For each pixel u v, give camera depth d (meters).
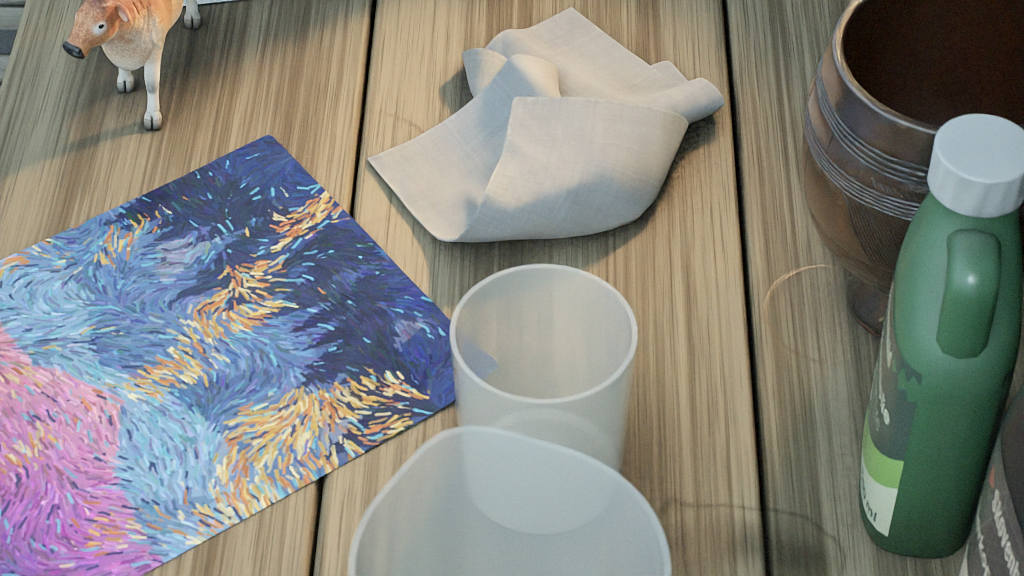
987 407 0.817
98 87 1.107
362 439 0.938
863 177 0.877
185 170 1.062
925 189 0.863
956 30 0.946
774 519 0.908
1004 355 0.807
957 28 0.945
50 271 1.011
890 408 0.838
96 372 0.966
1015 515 0.725
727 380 0.963
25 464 0.927
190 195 1.048
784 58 1.125
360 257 1.017
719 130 1.084
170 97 1.102
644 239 1.028
